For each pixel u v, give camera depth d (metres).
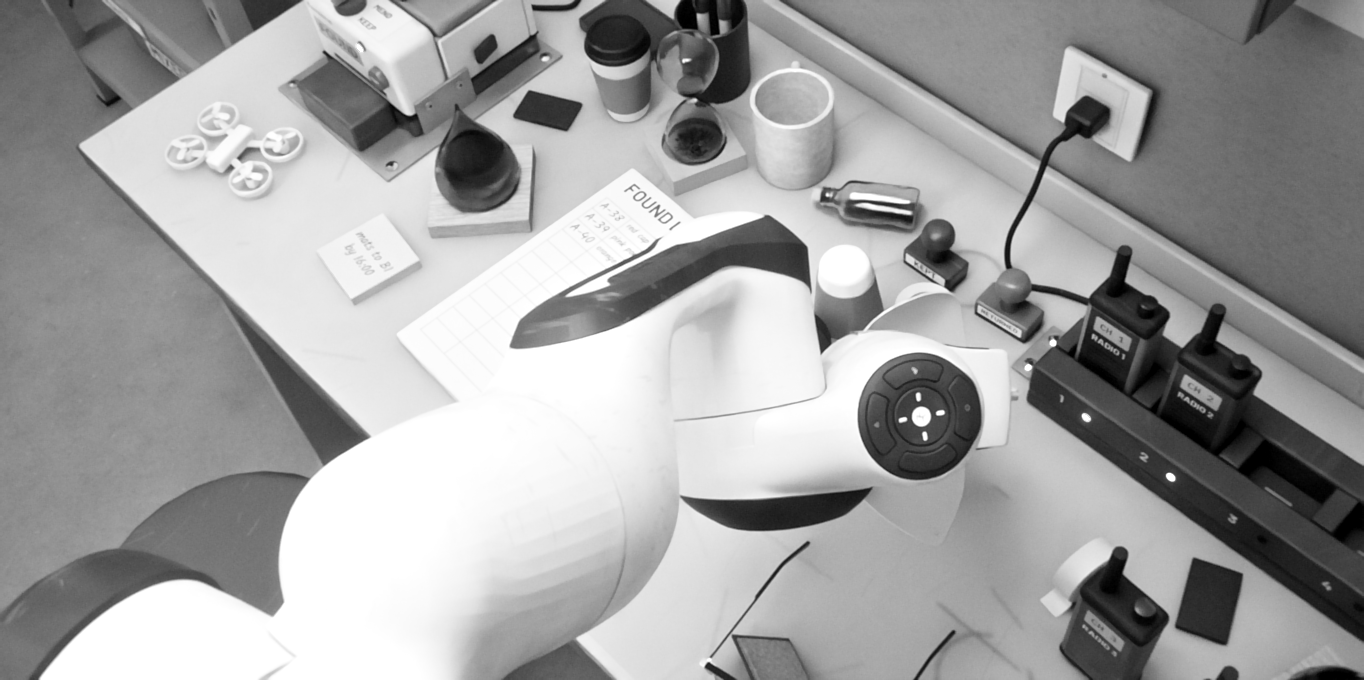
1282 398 1.205
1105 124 1.207
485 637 0.498
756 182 1.393
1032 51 1.240
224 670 0.470
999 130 1.347
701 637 1.123
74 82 2.672
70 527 2.109
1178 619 1.093
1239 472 1.105
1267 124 1.092
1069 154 1.292
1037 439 1.201
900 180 1.379
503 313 1.308
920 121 1.405
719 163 1.382
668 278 0.689
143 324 2.321
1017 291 1.219
